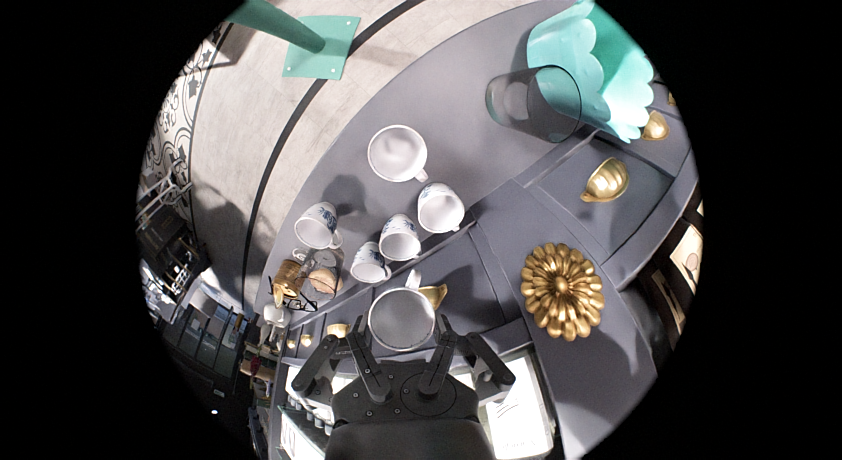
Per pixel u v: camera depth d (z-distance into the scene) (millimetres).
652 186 75
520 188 230
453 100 181
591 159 165
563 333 93
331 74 592
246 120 608
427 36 523
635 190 97
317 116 734
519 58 136
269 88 542
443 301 228
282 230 284
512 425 78
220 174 759
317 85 621
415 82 163
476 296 199
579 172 175
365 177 240
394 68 633
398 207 280
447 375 77
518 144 222
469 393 62
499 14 94
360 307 356
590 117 111
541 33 86
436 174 248
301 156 862
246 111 572
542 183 219
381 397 55
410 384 70
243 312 2766
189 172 609
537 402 84
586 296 90
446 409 53
